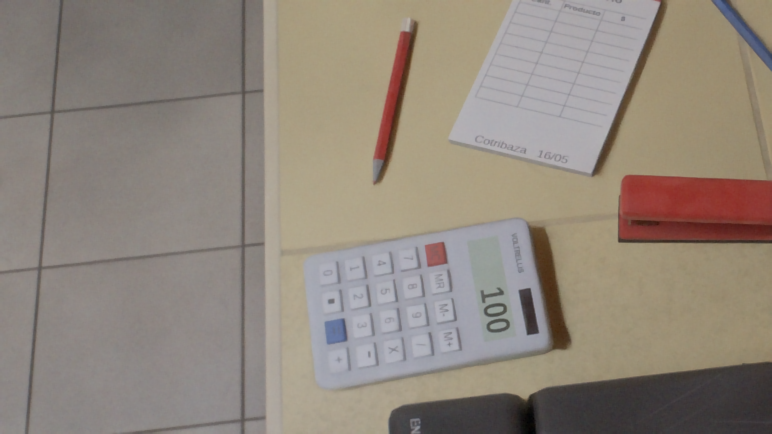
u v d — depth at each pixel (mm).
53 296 1563
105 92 1696
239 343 1533
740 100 661
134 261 1583
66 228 1605
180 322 1546
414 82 668
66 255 1588
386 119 649
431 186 640
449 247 606
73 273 1577
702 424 445
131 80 1704
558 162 635
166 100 1689
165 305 1556
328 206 635
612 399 449
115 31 1740
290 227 630
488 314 589
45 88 1699
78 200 1623
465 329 587
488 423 448
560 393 451
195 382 1511
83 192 1628
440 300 592
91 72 1710
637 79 667
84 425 1488
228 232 1600
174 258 1585
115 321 1547
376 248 609
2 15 1754
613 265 619
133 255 1587
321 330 592
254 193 1625
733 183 587
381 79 669
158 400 1501
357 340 589
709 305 609
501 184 640
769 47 675
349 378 581
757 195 586
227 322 1545
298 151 649
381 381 589
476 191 638
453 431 447
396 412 452
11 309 1556
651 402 449
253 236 1597
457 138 642
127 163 1646
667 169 643
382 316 590
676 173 642
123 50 1726
